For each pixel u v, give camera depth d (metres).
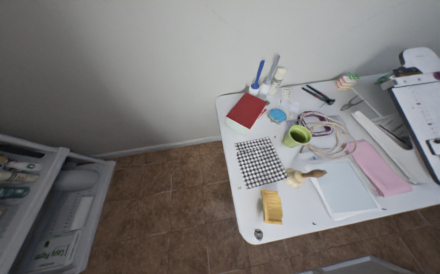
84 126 0.787
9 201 0.677
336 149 0.512
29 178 0.700
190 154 1.289
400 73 0.438
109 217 1.021
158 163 1.248
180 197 1.085
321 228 0.381
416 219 0.967
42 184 0.722
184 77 0.591
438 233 0.921
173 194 1.099
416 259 0.854
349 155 0.477
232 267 0.855
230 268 0.852
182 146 1.333
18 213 0.646
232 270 0.848
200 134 1.173
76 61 0.455
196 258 0.882
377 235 0.924
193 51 0.493
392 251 0.877
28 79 0.482
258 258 0.875
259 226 0.387
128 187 1.137
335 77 0.775
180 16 0.392
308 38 0.524
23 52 0.406
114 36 0.408
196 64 0.543
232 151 0.518
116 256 0.897
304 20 0.461
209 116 0.926
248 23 0.439
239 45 0.502
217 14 0.403
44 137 0.817
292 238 0.926
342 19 0.480
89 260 0.891
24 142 0.686
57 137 0.841
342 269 0.804
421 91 0.438
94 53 0.442
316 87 0.708
